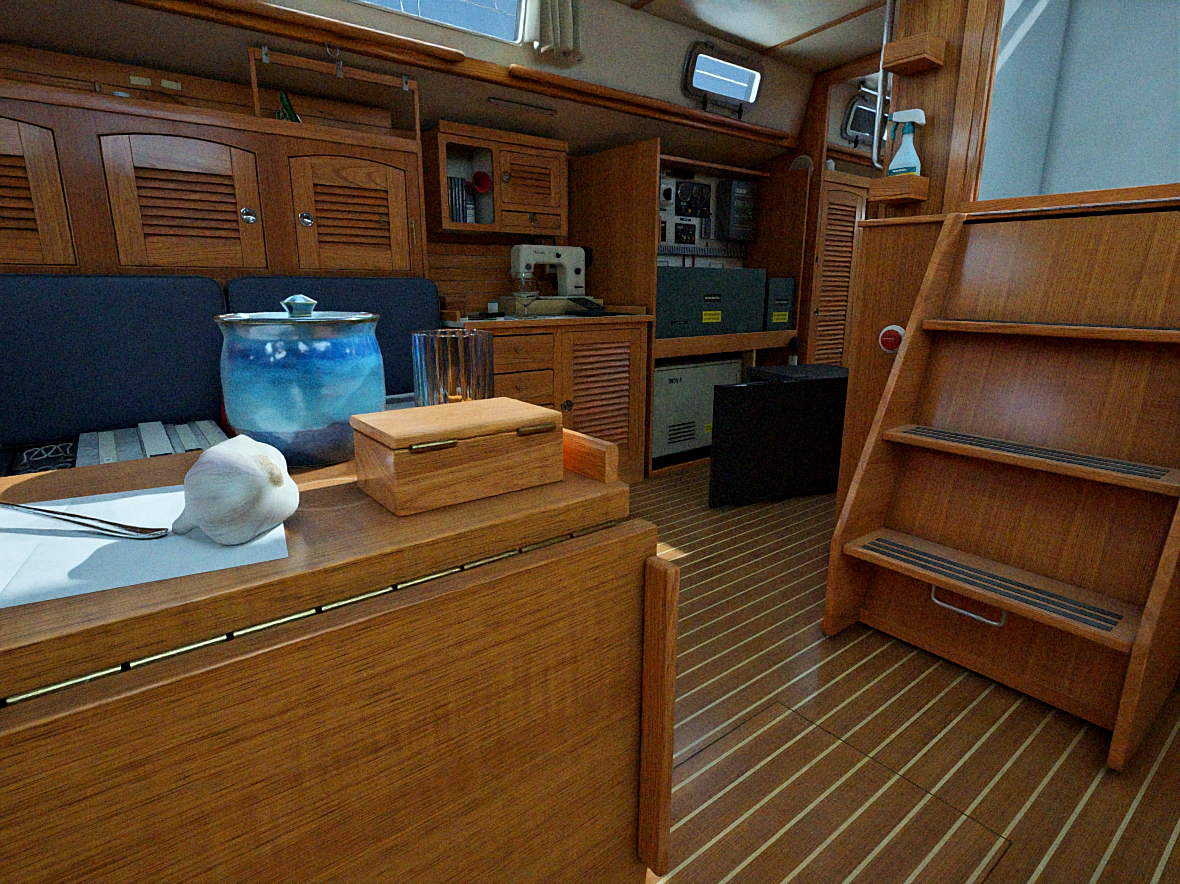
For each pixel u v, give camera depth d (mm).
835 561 1528
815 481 2672
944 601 1502
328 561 325
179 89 1941
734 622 1671
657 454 2974
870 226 1797
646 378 2815
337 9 1866
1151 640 1076
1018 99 2198
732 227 3355
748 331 3198
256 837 300
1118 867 971
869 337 1847
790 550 2125
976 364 1532
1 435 1573
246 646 289
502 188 2616
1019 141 2265
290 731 301
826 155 3462
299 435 465
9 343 1552
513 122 2589
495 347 2280
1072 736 1253
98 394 1675
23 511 363
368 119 2293
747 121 3029
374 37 1902
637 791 476
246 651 286
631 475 2825
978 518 1476
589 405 2607
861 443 1914
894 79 1783
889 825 1045
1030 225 1492
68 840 253
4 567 315
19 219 1603
